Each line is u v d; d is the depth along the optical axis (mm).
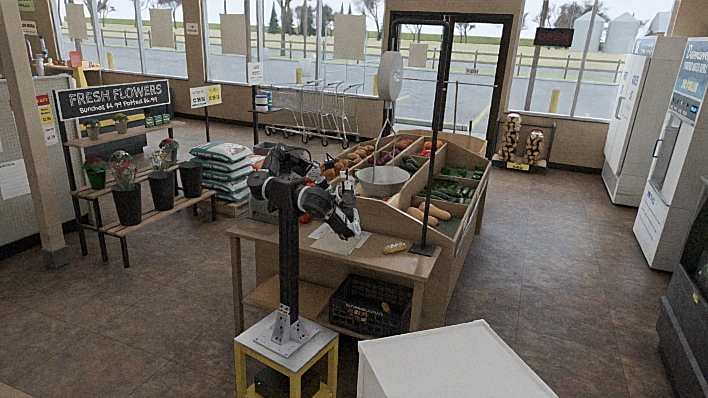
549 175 6486
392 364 1047
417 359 1067
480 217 4093
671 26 5813
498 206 5186
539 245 4248
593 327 3060
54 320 2859
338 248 2296
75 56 7439
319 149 7274
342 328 2403
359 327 2358
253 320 2956
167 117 4110
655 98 4905
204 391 2364
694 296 2355
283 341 2014
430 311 2532
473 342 1137
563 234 4518
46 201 3297
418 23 1983
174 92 9082
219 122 8890
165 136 7611
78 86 7534
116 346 2658
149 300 3113
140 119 6389
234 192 4596
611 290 3532
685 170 3556
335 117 7926
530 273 3729
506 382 1010
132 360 2555
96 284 3269
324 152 7110
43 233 3379
